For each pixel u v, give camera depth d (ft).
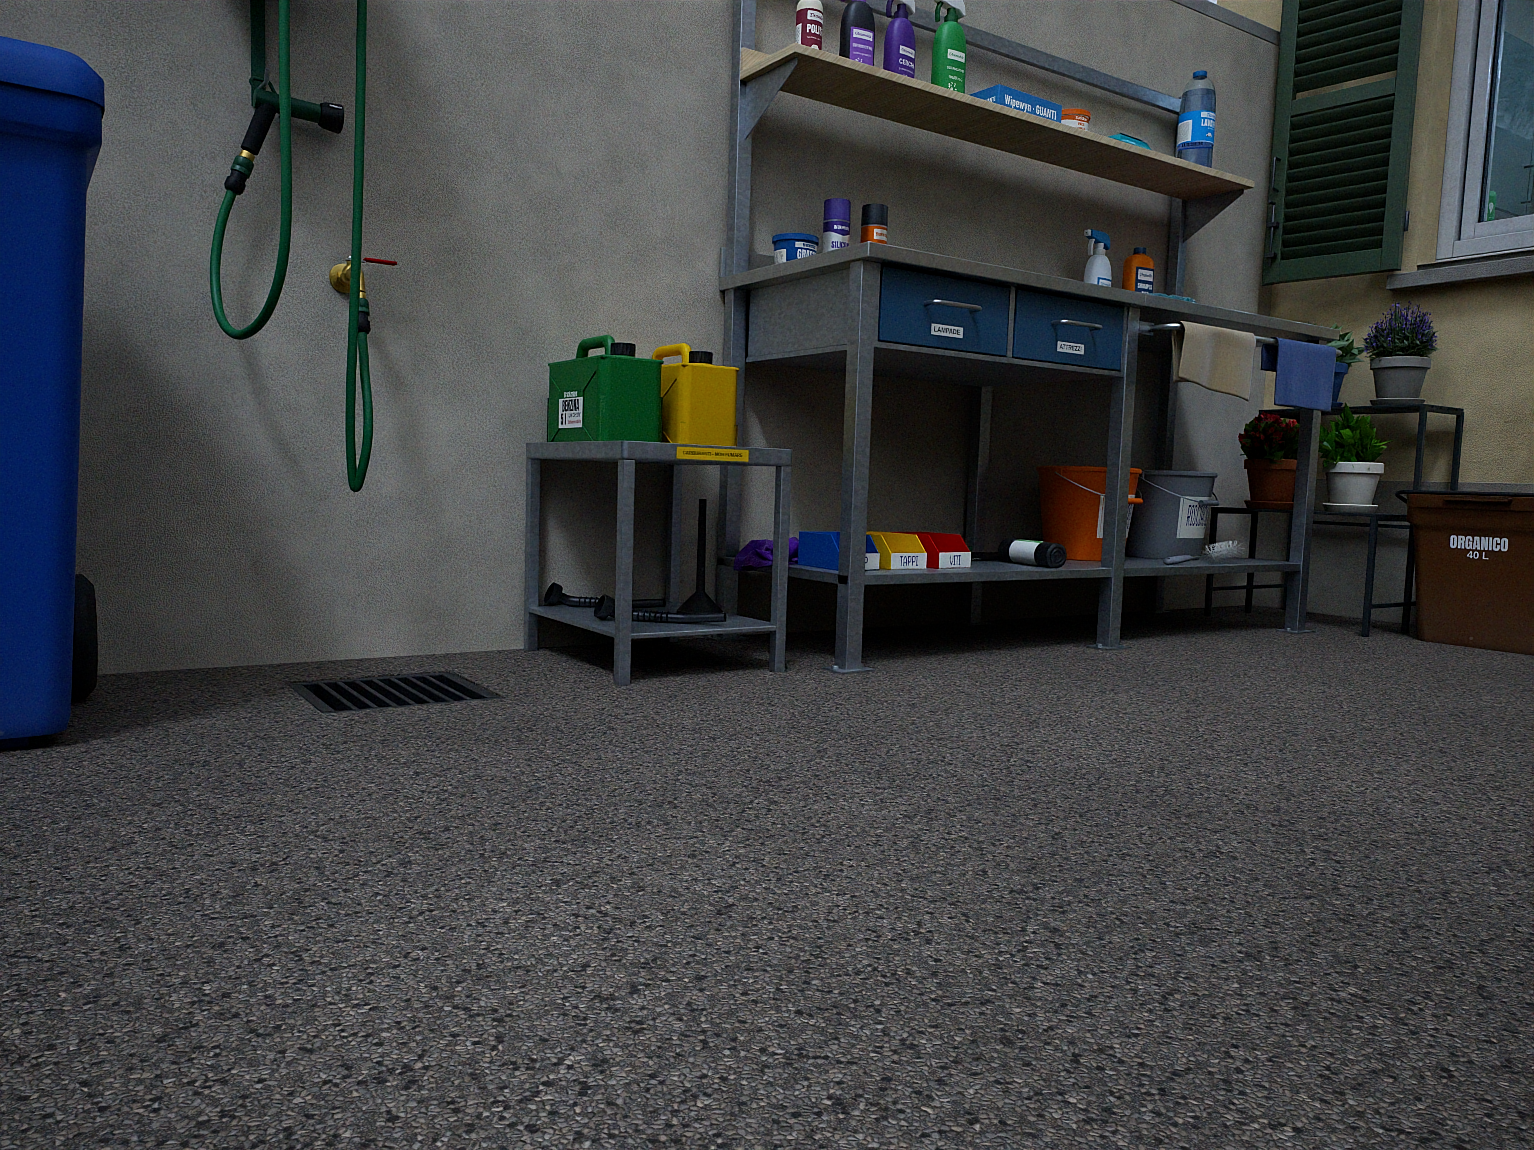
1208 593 11.742
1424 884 3.755
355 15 7.060
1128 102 11.150
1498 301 10.866
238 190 6.606
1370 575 10.349
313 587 7.221
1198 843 4.104
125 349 6.522
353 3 7.048
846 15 8.476
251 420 6.929
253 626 7.041
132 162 6.461
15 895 3.262
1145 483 10.396
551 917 3.220
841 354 7.930
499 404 7.805
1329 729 6.205
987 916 3.338
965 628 10.043
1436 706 7.014
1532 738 6.158
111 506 6.553
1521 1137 2.281
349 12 7.039
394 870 3.554
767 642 8.771
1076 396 11.112
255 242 6.854
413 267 7.394
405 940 3.033
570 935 3.100
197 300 6.706
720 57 8.538
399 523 7.491
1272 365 9.676
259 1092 2.283
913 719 6.088
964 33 9.689
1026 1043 2.586
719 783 4.685
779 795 4.537
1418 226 11.461
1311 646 9.626
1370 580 10.351
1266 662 8.614
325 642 7.293
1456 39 11.474
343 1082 2.329
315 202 7.024
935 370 8.824
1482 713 6.835
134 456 6.595
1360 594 11.998
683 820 4.166
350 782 4.522
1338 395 11.732
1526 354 10.677
